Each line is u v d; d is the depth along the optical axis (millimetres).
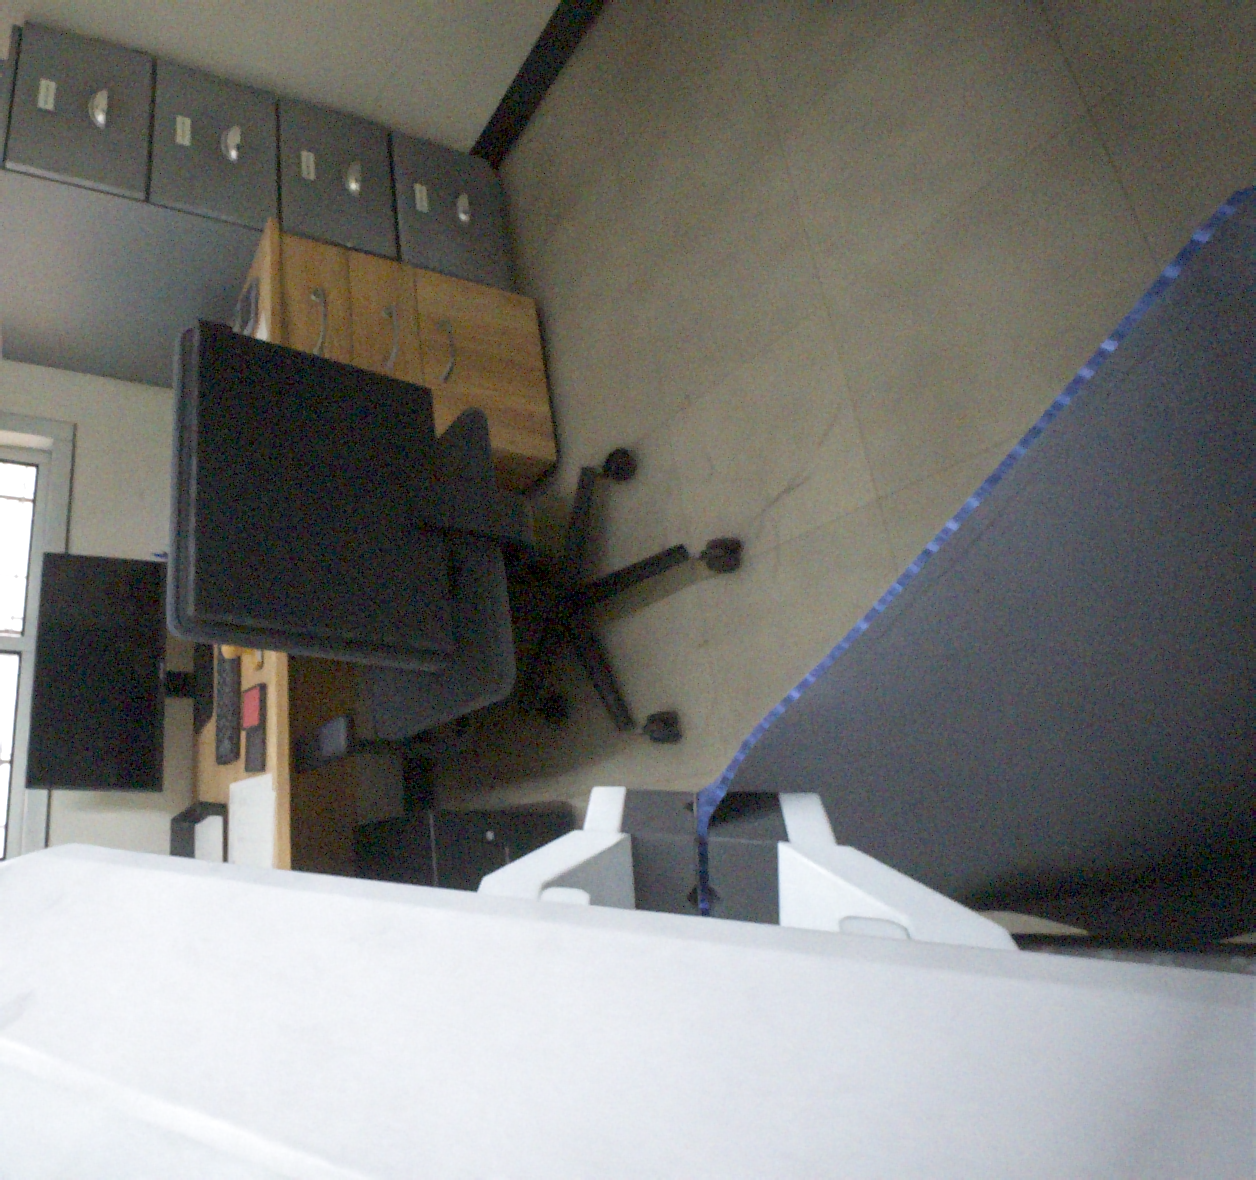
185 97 1635
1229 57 663
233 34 1633
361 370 1063
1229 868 171
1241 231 58
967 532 76
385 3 1569
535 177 1769
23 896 101
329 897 85
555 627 1409
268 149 1664
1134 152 727
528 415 1592
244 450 950
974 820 124
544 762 1601
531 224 1774
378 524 1000
